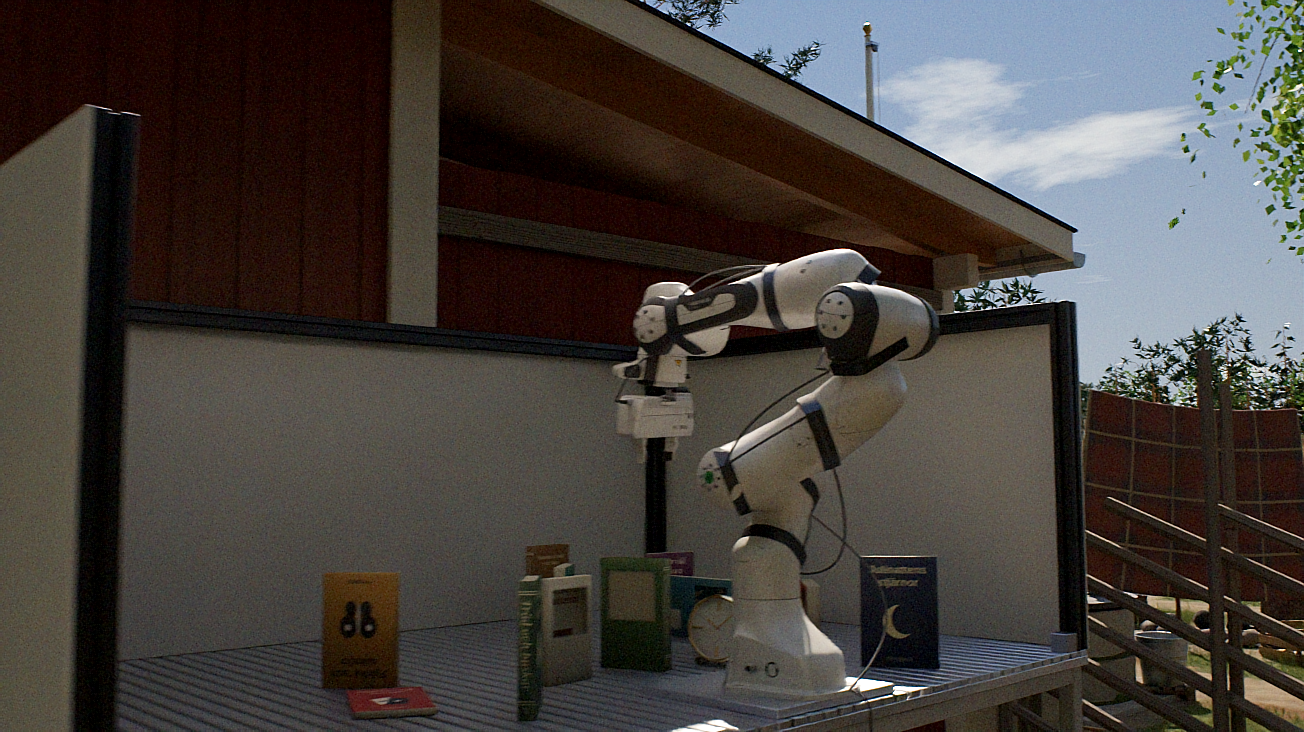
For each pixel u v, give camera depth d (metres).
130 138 1.095
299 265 2.636
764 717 1.701
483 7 3.003
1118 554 3.960
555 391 3.017
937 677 2.024
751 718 1.702
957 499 2.552
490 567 2.838
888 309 1.707
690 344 1.981
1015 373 2.469
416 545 2.701
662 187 4.271
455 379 2.808
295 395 2.521
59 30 2.320
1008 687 2.117
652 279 3.404
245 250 2.540
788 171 3.797
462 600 2.776
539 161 4.072
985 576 2.491
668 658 2.115
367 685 1.942
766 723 1.660
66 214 1.094
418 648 2.408
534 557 2.669
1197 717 5.645
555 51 3.179
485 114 3.725
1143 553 4.395
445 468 2.770
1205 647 3.729
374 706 1.732
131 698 1.850
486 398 2.866
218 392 2.403
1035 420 2.429
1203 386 3.728
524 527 2.918
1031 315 2.416
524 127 3.806
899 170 3.671
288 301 2.612
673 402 2.116
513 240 3.034
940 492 2.584
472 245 2.992
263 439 2.463
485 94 3.565
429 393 2.755
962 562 2.533
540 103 3.597
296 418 2.518
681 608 2.556
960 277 4.297
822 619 2.797
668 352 1.993
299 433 2.521
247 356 2.452
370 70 2.780
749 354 3.007
